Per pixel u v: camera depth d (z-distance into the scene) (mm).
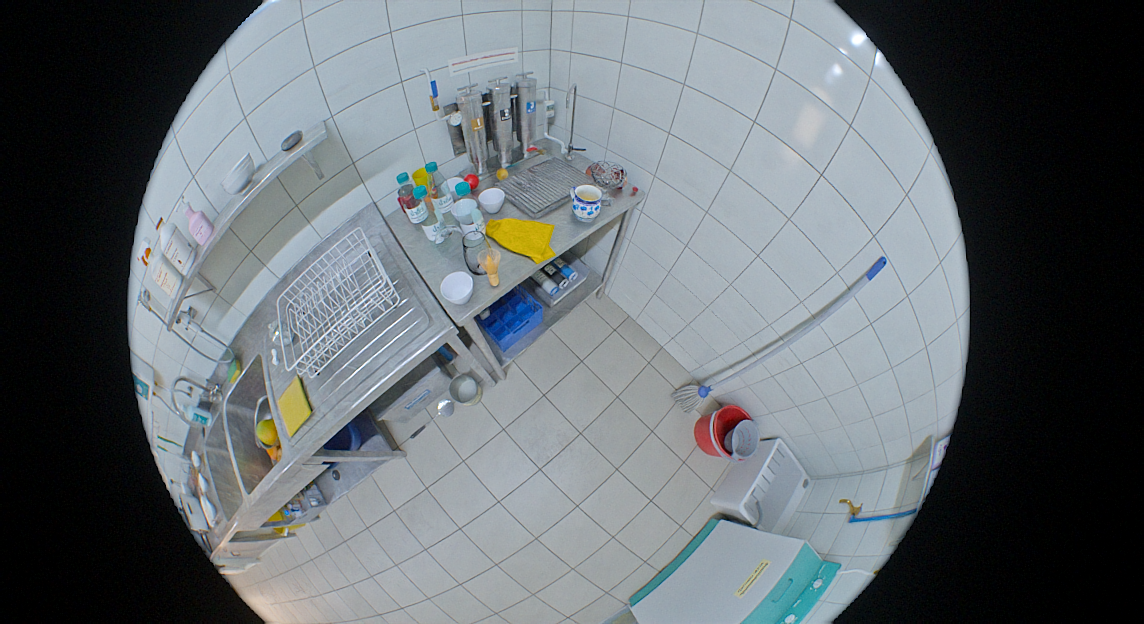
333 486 913
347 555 797
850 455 527
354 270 754
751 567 458
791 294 668
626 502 1140
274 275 596
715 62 392
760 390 1025
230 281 418
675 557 936
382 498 1069
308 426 503
